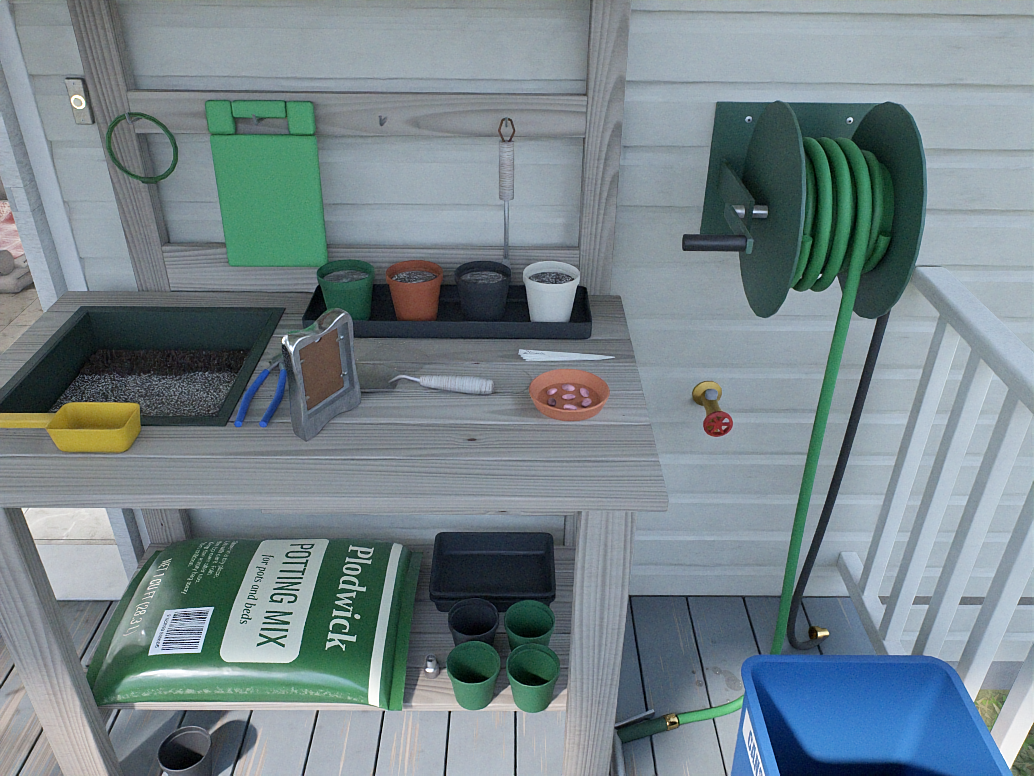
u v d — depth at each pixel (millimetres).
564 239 1642
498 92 1504
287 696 1563
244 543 1816
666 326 1747
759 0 1421
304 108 1417
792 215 1272
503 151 1445
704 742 1785
